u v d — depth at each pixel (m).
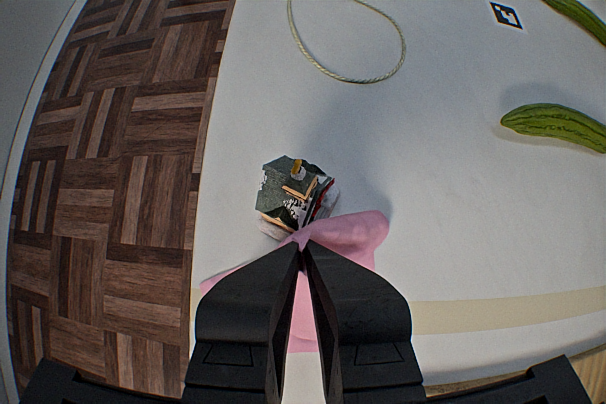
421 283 0.222
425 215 0.232
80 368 0.205
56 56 0.284
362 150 0.244
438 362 0.208
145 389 0.204
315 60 0.259
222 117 0.253
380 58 0.263
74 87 0.266
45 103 0.265
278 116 0.252
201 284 0.223
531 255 0.223
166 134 0.249
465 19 0.276
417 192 0.236
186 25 0.276
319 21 0.274
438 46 0.267
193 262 0.228
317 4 0.279
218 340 0.067
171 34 0.274
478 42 0.269
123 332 0.214
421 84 0.257
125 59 0.270
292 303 0.118
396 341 0.068
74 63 0.275
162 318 0.217
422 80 0.258
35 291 0.220
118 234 0.231
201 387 0.057
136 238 0.230
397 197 0.236
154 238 0.230
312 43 0.268
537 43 0.272
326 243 0.172
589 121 0.210
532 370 0.056
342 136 0.247
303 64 0.262
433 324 0.215
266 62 0.264
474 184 0.237
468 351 0.209
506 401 0.050
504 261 0.223
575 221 0.227
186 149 0.245
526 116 0.216
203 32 0.272
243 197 0.238
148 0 0.290
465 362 0.207
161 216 0.234
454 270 0.223
